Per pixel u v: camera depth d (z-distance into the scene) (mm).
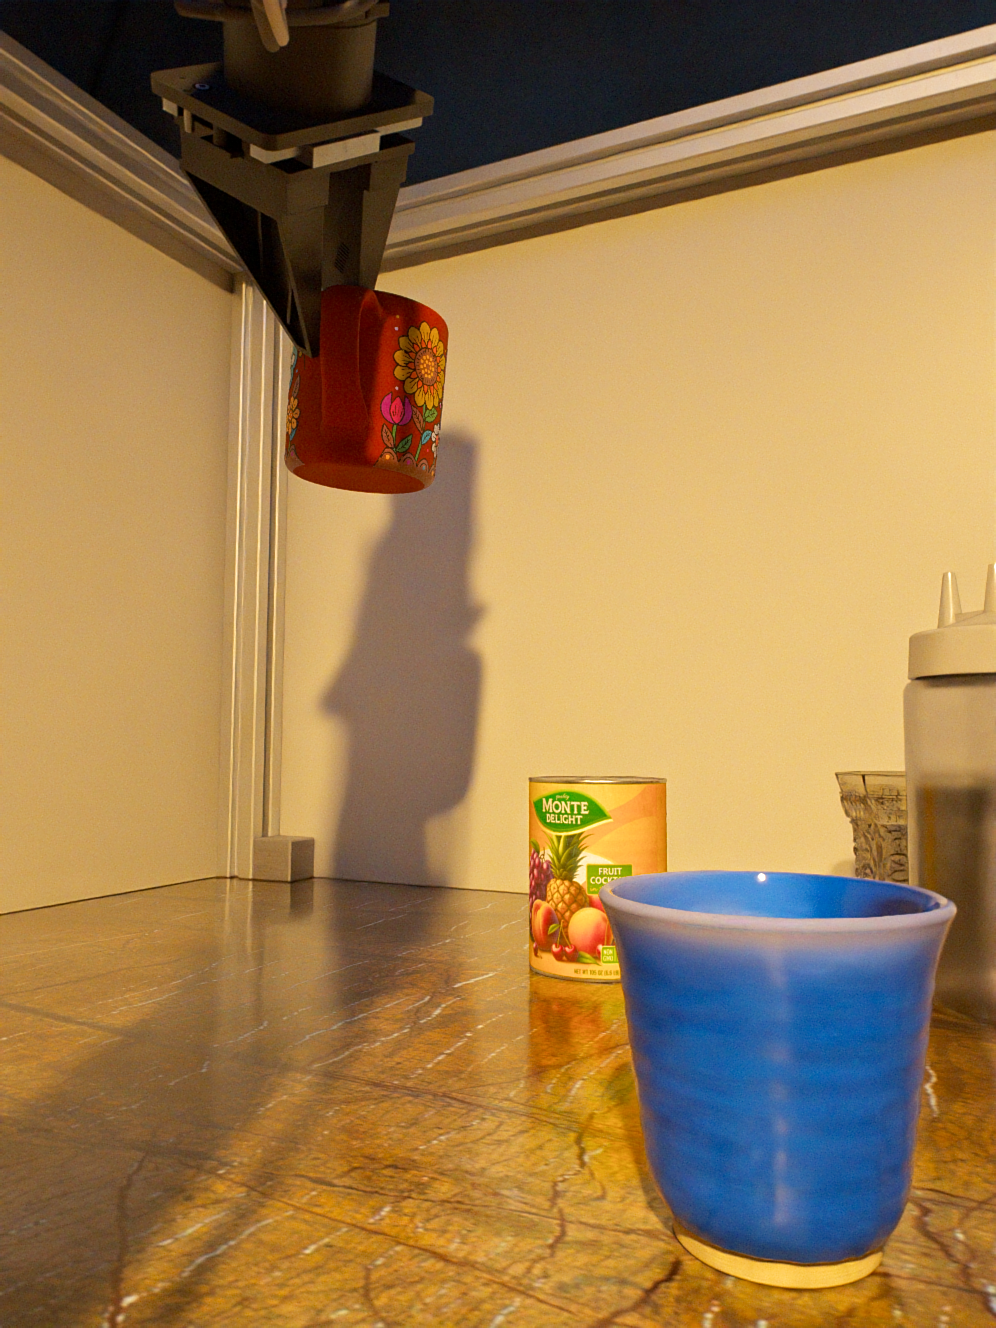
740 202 760
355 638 883
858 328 714
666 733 753
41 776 720
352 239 469
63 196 754
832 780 698
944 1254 237
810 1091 214
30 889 708
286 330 480
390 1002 462
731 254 759
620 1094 343
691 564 754
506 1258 234
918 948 220
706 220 770
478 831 815
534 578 811
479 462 841
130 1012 443
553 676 797
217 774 887
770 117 723
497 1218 253
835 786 697
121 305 803
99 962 542
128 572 801
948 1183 275
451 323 864
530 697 804
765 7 1988
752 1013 216
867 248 716
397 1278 225
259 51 392
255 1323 207
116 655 787
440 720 839
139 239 823
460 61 2289
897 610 688
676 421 768
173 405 852
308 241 439
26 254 722
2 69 663
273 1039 404
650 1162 241
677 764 747
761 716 723
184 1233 245
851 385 713
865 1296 218
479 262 857
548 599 804
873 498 701
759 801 719
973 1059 383
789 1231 216
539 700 800
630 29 2111
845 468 711
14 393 709
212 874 877
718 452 752
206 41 2636
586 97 2143
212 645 887
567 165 791
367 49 407
